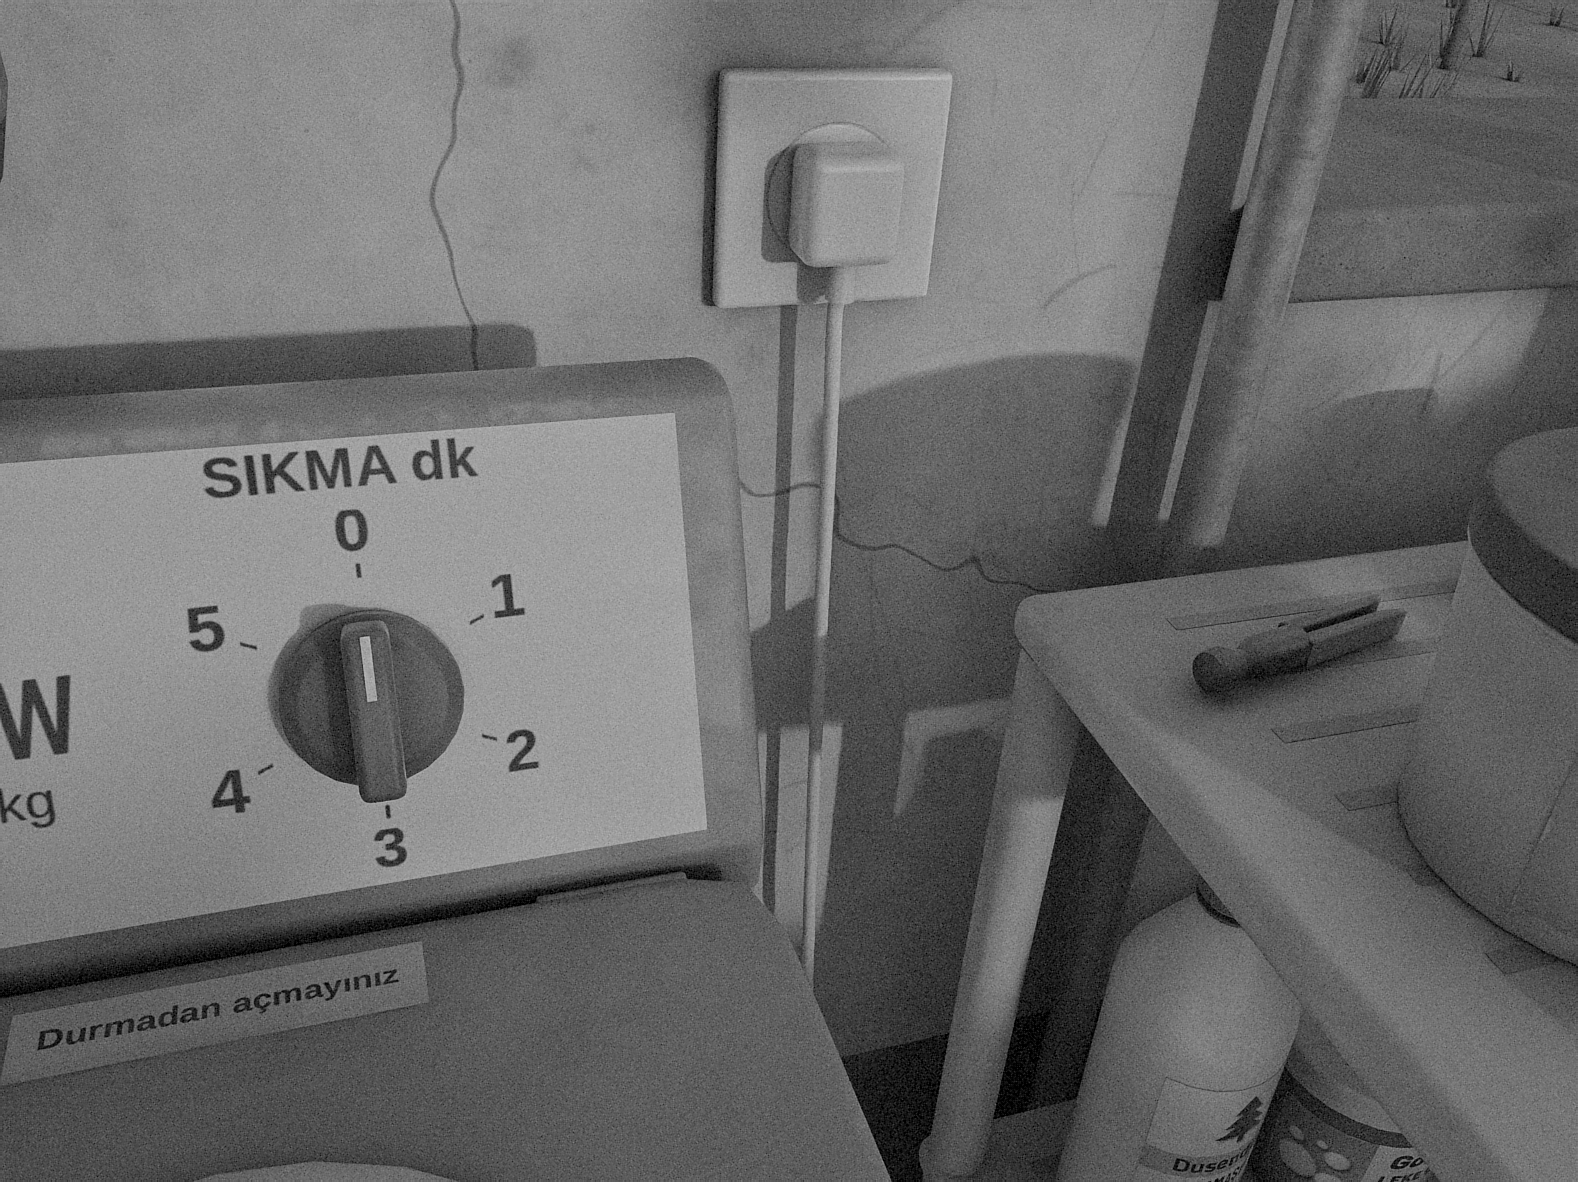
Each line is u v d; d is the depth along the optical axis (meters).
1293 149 0.506
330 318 0.468
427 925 0.383
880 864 0.704
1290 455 0.641
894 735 0.658
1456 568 0.576
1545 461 0.397
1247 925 0.411
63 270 0.434
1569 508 0.372
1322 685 0.496
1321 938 0.390
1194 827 0.434
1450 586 0.562
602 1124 0.332
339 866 0.380
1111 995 0.598
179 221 0.437
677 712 0.403
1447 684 0.403
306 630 0.367
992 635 0.643
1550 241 0.594
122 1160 0.315
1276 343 0.555
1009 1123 0.729
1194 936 0.565
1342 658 0.512
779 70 0.464
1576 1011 0.373
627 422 0.386
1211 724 0.472
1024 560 0.624
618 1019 0.359
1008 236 0.533
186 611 0.357
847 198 0.467
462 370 0.493
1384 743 0.469
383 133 0.442
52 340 0.444
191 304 0.452
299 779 0.373
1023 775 0.559
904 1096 0.821
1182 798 0.442
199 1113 0.327
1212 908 0.559
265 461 0.358
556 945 0.379
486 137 0.453
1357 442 0.650
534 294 0.486
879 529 0.589
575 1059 0.347
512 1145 0.326
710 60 0.462
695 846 0.413
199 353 0.461
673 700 0.402
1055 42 0.497
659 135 0.470
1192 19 0.508
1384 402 0.642
